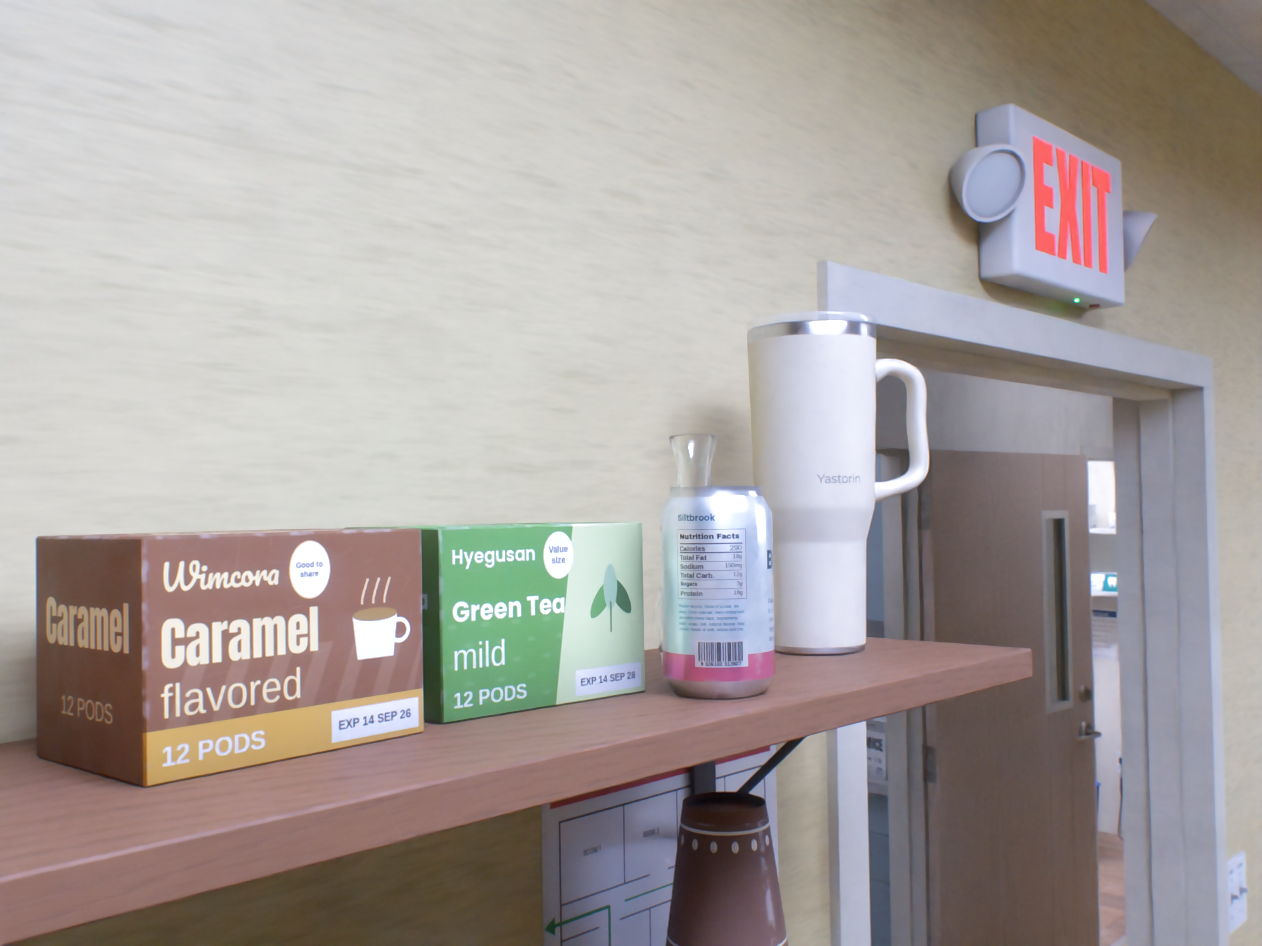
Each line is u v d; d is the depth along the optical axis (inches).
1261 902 80.45
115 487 24.64
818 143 43.98
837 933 42.88
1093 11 63.45
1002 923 155.26
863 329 34.14
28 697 23.28
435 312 30.82
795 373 33.77
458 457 31.24
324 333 28.39
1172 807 73.86
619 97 36.16
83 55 24.41
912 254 48.77
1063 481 168.81
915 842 149.10
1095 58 63.47
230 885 16.35
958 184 49.86
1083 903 169.15
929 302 48.74
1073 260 55.96
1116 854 242.45
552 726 23.52
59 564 20.72
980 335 51.94
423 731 23.21
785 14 42.67
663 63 37.70
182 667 19.23
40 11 23.81
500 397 32.36
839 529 33.88
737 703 25.91
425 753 21.08
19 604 23.21
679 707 25.51
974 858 151.43
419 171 30.58
